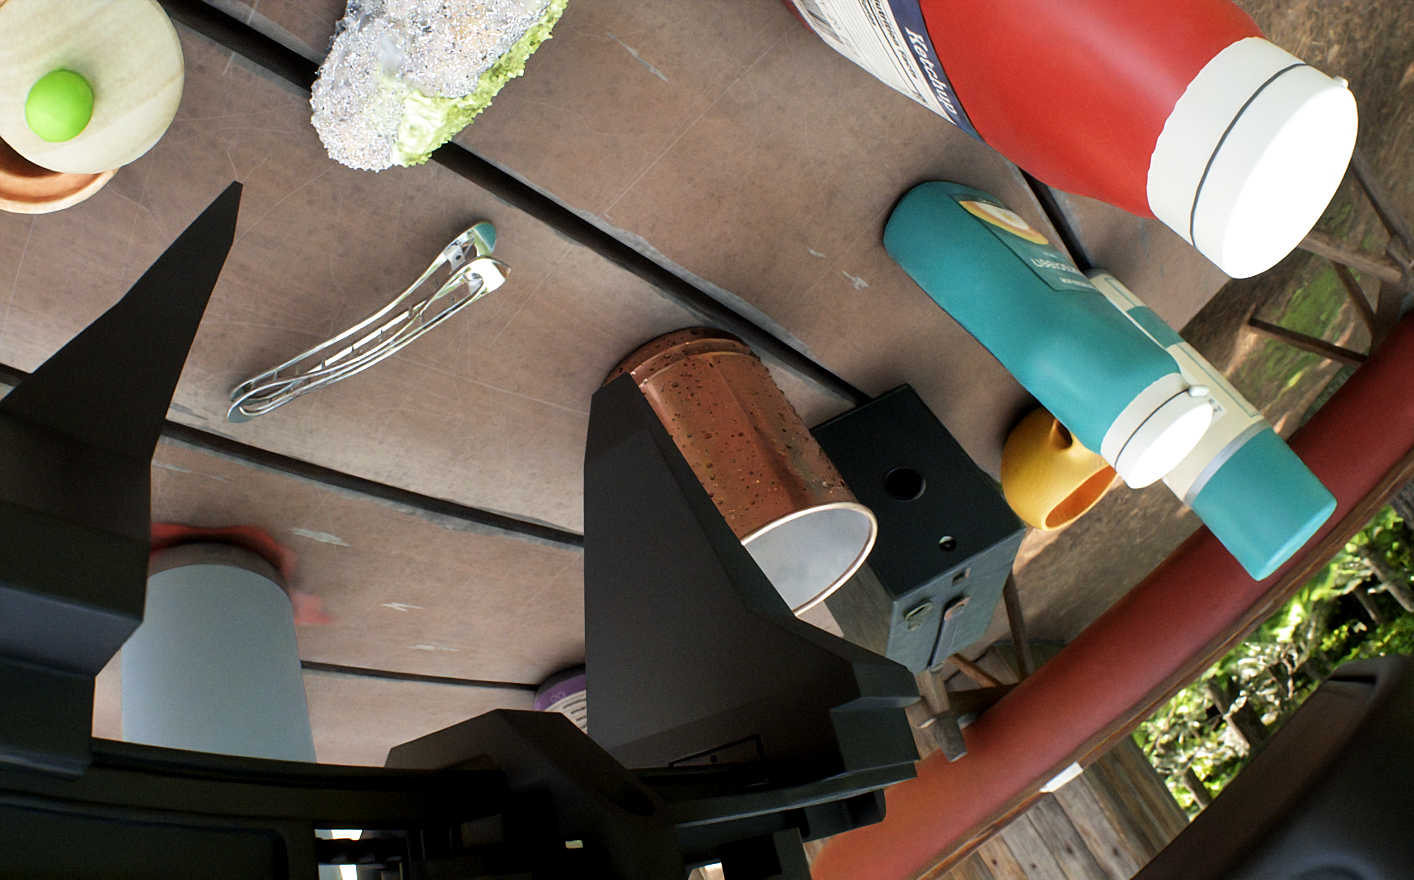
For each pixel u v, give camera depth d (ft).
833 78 0.906
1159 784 13.700
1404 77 6.423
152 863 0.180
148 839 0.183
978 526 1.218
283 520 1.025
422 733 1.630
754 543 1.147
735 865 0.276
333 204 0.758
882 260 1.171
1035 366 0.907
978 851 12.155
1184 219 0.417
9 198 0.469
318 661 1.287
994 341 0.963
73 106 0.389
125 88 0.432
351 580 1.174
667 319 1.074
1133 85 0.402
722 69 0.841
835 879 8.061
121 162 0.484
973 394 1.568
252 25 0.600
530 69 0.751
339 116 0.641
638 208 0.928
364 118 0.627
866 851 7.786
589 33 0.750
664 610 0.466
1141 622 6.259
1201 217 0.399
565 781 0.247
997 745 6.936
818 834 0.427
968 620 1.412
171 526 0.937
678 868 0.230
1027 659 9.401
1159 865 0.167
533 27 0.570
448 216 0.829
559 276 0.950
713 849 0.375
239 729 0.785
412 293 0.876
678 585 0.463
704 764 0.423
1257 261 0.418
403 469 1.059
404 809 0.252
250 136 0.668
